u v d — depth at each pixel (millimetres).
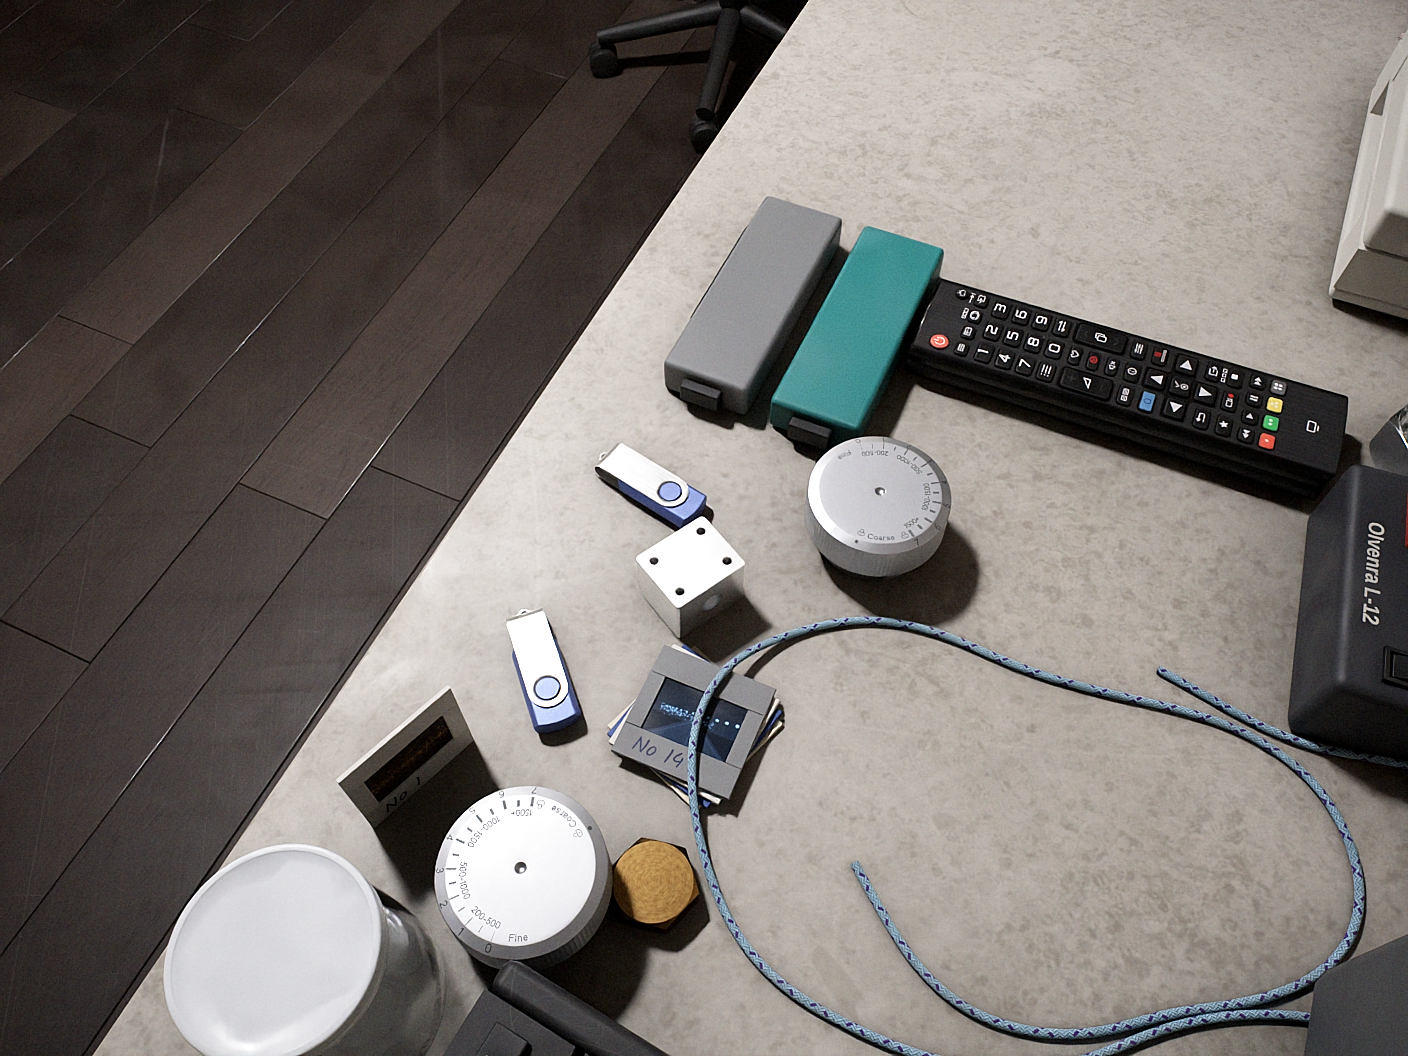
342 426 1521
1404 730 419
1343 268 556
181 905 1182
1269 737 449
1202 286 581
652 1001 398
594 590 487
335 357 1587
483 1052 334
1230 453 501
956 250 596
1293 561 492
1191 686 457
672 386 542
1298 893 416
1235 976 401
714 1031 392
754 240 573
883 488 474
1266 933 409
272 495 1461
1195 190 620
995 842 427
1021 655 469
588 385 549
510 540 501
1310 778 436
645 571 462
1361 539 446
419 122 1860
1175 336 563
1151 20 703
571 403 543
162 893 1189
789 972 403
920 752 447
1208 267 588
